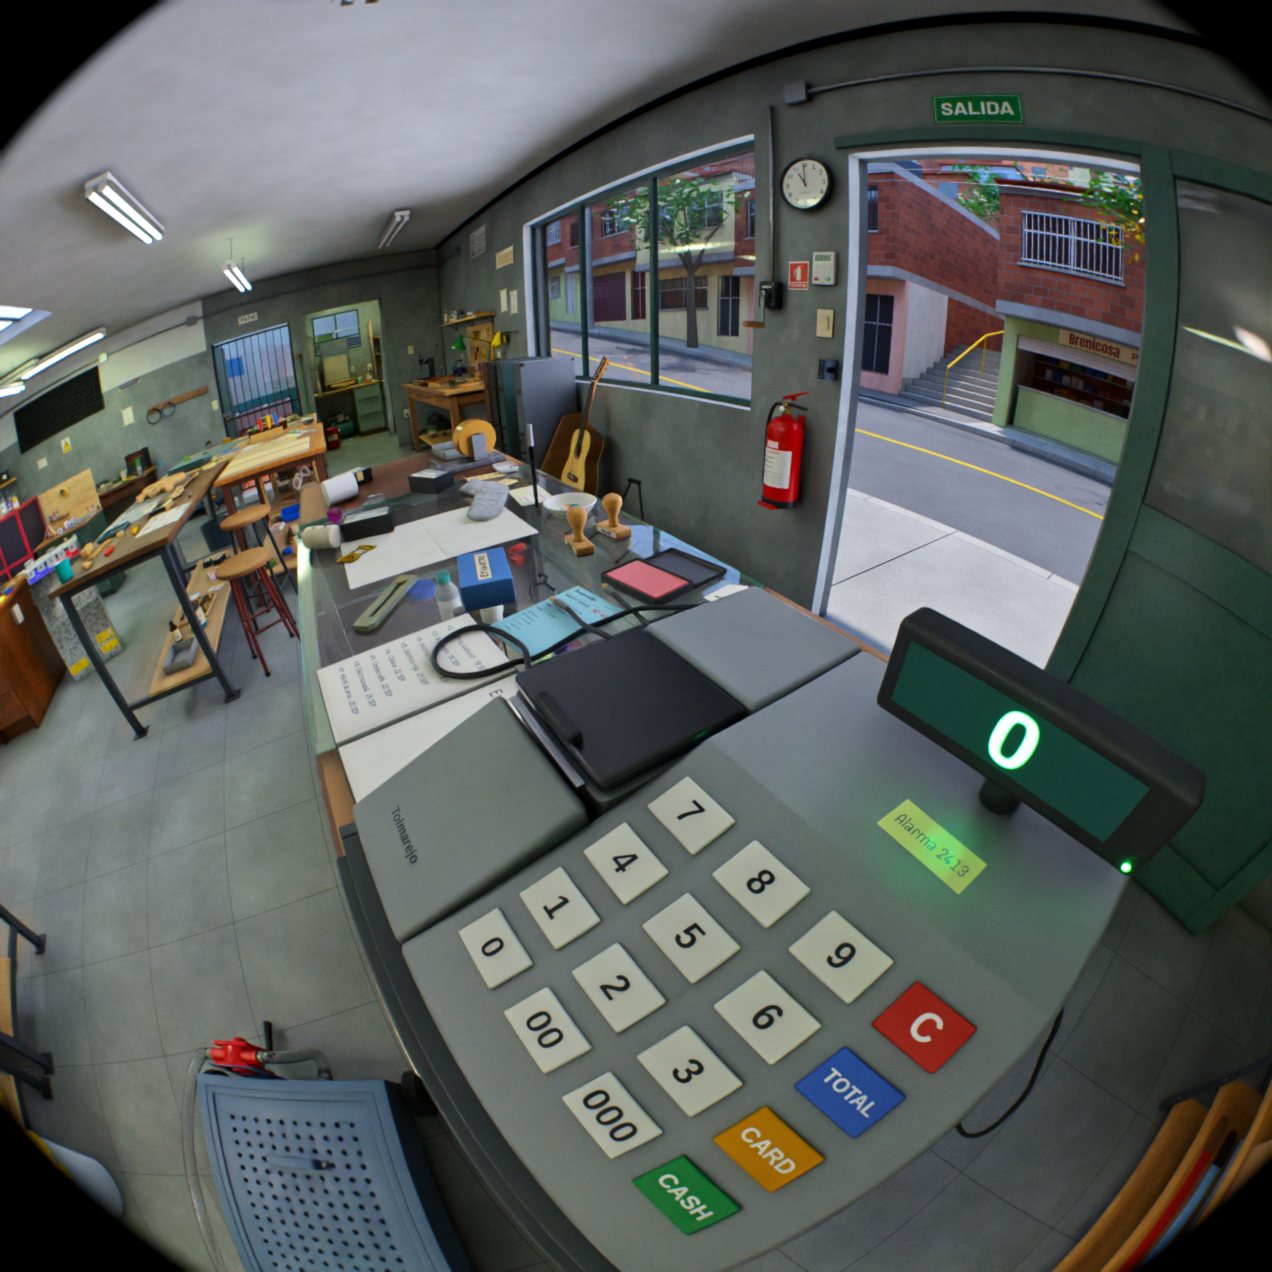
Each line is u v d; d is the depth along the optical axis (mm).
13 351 1261
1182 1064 448
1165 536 878
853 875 182
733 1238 76
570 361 3119
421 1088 691
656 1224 85
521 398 3082
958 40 560
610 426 3149
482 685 532
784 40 896
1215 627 791
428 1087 154
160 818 1235
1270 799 619
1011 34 412
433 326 5397
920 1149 90
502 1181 116
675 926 182
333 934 1049
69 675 1872
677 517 2921
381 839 241
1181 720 915
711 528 2707
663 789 234
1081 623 1185
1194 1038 495
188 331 3493
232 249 2360
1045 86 503
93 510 2603
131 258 1446
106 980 627
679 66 1186
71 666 1769
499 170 2457
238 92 560
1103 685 1156
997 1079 101
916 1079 113
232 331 3875
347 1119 522
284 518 3228
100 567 1205
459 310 4783
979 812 200
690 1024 152
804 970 158
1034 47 402
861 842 194
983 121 752
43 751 1316
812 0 591
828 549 2168
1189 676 883
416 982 180
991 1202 372
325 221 2615
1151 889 976
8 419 2087
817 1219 77
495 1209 484
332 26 441
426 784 260
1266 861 589
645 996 162
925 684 212
